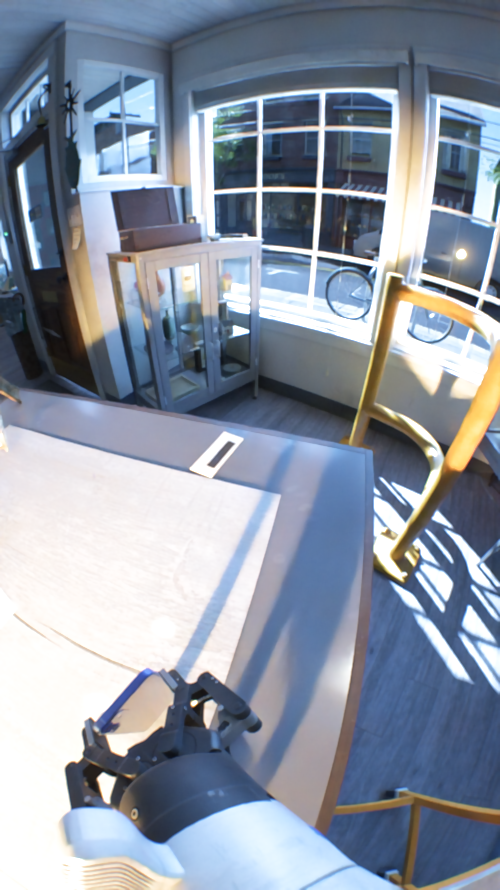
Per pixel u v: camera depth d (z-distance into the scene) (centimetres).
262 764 21.7
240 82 104.4
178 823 6.0
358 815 49.3
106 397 222.0
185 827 5.7
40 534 43.3
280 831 5.5
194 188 168.2
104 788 17.9
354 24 50.7
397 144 92.1
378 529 141.3
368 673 91.1
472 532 134.4
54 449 59.1
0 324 460.1
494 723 62.6
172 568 40.4
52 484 51.7
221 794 7.6
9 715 21.9
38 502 48.3
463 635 95.4
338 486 51.8
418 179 98.4
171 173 164.9
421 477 166.5
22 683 25.6
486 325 82.5
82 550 41.8
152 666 30.1
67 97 80.9
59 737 21.6
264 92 105.4
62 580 37.7
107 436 62.4
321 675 29.3
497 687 73.8
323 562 41.0
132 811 6.8
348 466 55.4
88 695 26.3
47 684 26.4
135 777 10.2
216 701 16.4
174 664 30.5
